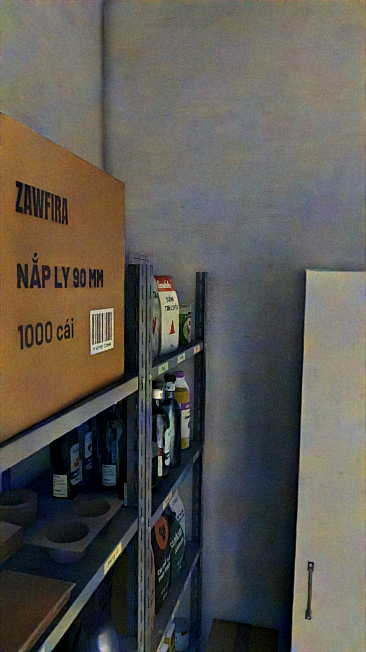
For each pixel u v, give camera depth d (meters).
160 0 1.682
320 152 1.597
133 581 1.136
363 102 1.551
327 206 1.606
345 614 1.285
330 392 1.245
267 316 1.686
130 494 1.118
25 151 0.623
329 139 1.586
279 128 1.622
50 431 0.693
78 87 1.573
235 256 1.695
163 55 1.696
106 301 0.905
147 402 1.108
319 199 1.610
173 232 1.743
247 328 1.707
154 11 1.691
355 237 1.593
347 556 1.270
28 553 0.925
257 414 1.725
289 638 1.767
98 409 0.852
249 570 1.782
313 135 1.597
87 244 0.816
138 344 1.081
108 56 1.746
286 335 1.676
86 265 0.815
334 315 1.226
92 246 0.836
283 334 1.678
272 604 1.772
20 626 0.687
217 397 1.755
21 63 1.262
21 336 0.629
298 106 1.601
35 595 0.758
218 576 1.814
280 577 1.755
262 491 1.744
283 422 1.704
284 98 1.609
